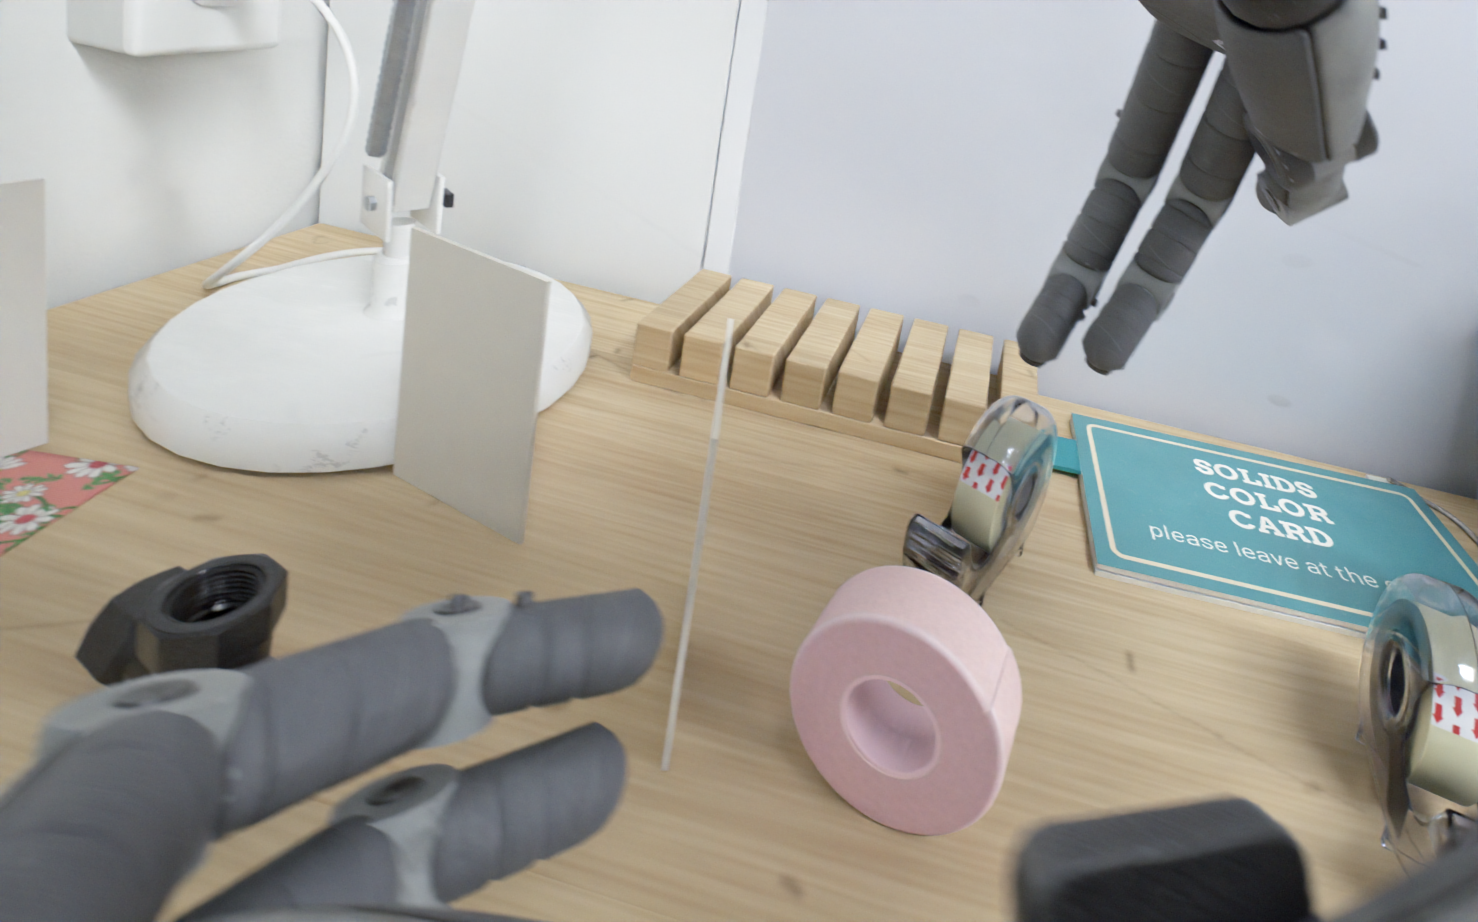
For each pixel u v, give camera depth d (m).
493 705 0.110
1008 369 0.462
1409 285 0.479
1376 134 0.168
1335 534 0.410
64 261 0.430
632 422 0.405
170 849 0.065
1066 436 0.468
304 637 0.261
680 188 0.535
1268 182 0.204
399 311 0.407
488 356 0.311
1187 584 0.353
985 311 0.519
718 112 0.524
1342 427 0.498
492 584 0.294
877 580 0.247
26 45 0.394
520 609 0.118
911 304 0.525
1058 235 0.505
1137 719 0.288
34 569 0.267
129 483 0.309
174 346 0.361
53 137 0.413
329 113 0.564
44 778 0.067
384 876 0.092
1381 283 0.481
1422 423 0.491
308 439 0.326
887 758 0.236
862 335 0.470
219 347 0.365
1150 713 0.291
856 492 0.383
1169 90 0.211
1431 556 0.407
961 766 0.224
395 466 0.338
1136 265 0.226
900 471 0.406
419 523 0.316
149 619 0.211
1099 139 0.492
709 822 0.228
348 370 0.364
